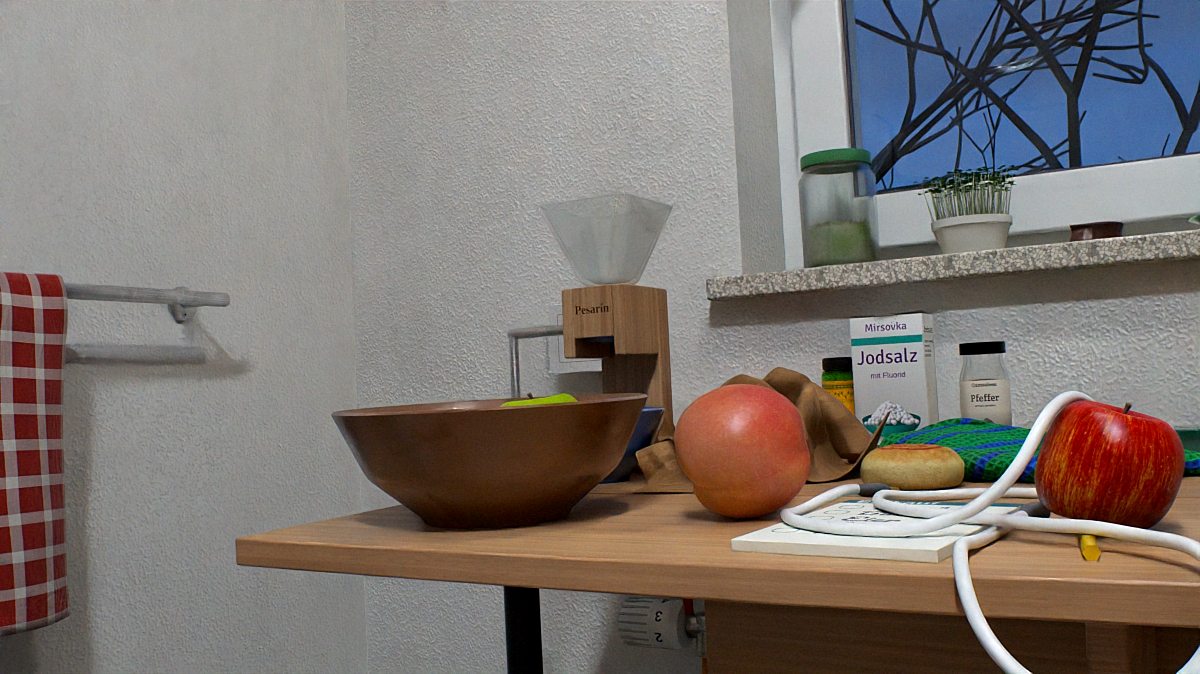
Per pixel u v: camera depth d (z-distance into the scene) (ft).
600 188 4.099
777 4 4.200
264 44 4.391
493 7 4.380
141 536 3.739
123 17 3.802
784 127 4.179
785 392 2.947
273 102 4.417
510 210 4.318
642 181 4.004
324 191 4.647
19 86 3.439
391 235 4.649
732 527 1.962
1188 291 3.050
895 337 3.269
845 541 1.629
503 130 4.343
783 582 1.558
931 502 1.991
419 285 4.561
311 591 4.427
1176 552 1.467
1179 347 3.060
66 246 3.558
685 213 3.908
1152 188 3.430
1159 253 2.994
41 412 3.173
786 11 4.180
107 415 3.655
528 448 2.008
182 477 3.909
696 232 3.884
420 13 4.585
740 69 3.905
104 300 3.454
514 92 4.317
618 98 4.063
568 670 4.141
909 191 3.852
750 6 4.040
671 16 3.950
